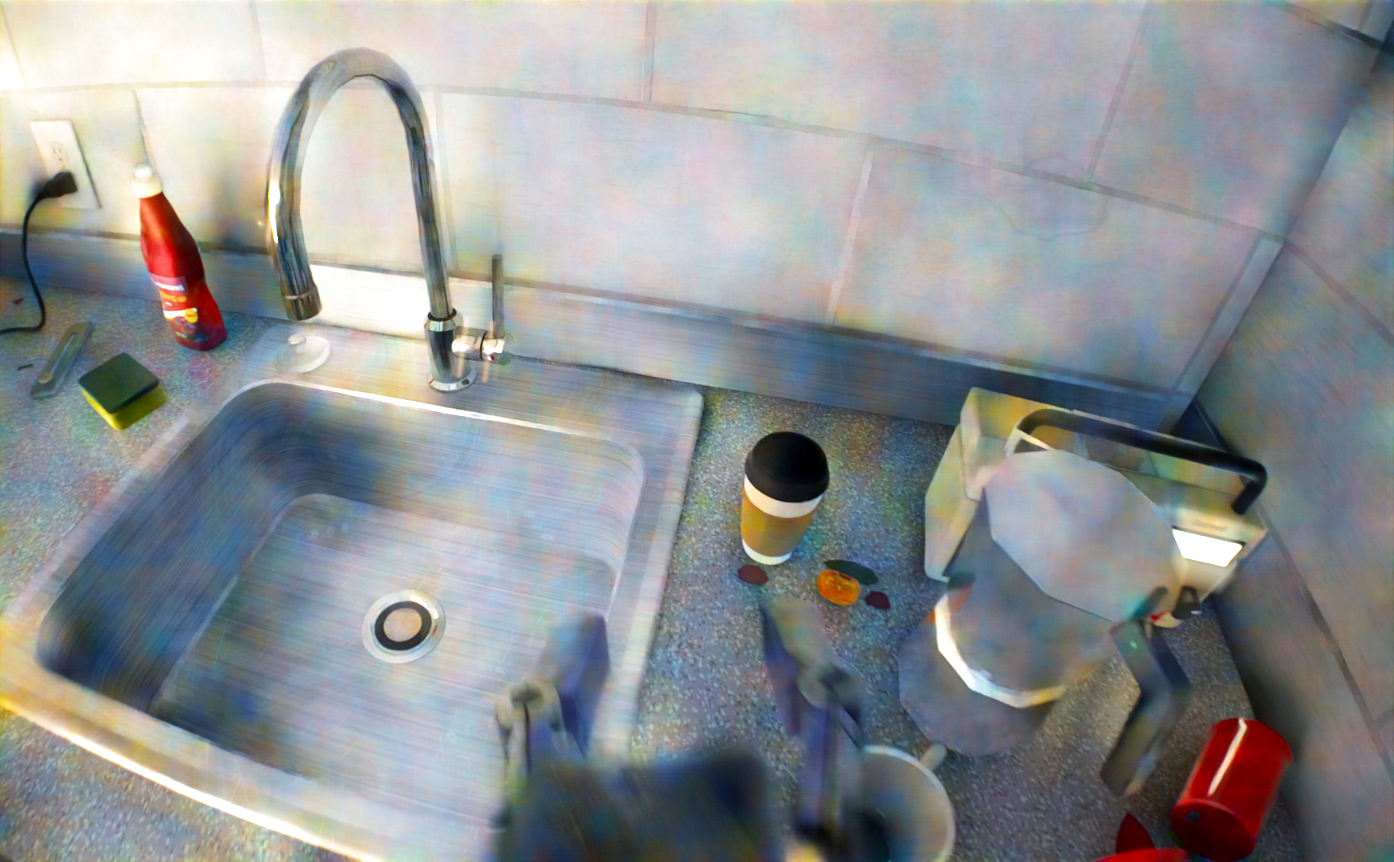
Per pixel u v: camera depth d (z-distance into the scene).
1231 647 0.537
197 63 0.571
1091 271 0.601
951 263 0.621
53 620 0.431
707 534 0.580
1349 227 0.457
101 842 0.314
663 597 0.526
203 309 0.671
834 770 0.093
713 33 0.519
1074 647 0.326
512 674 0.632
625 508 0.694
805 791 0.089
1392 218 0.409
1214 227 0.548
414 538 0.743
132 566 0.519
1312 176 0.497
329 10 0.532
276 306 0.748
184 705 0.545
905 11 0.486
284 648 0.613
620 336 0.712
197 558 0.606
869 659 0.498
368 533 0.739
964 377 0.685
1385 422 0.406
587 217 0.643
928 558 0.551
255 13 0.536
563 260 0.677
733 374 0.724
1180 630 0.533
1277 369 0.538
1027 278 0.617
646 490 0.609
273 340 0.723
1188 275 0.584
